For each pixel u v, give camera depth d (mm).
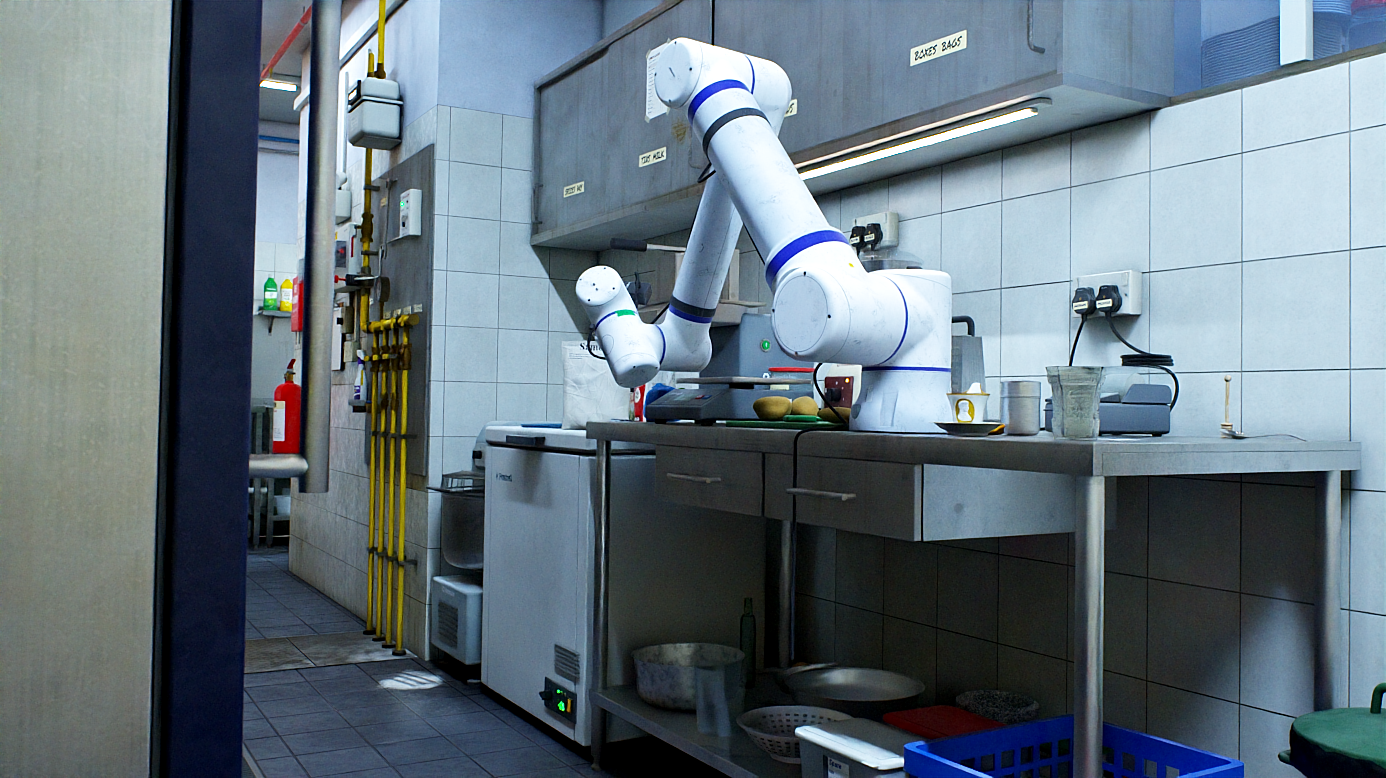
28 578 738
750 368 2875
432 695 3601
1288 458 1760
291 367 5804
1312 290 1961
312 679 3778
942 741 1976
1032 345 2510
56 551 746
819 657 3146
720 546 3179
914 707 2575
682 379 2681
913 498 1856
